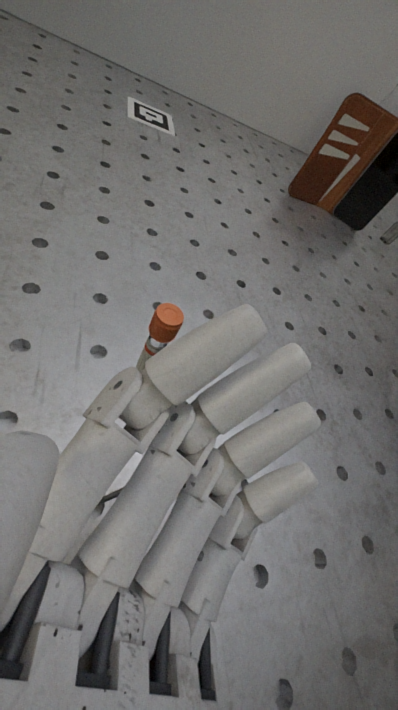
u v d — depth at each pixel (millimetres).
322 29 511
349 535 220
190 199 377
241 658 156
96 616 61
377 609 199
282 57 536
